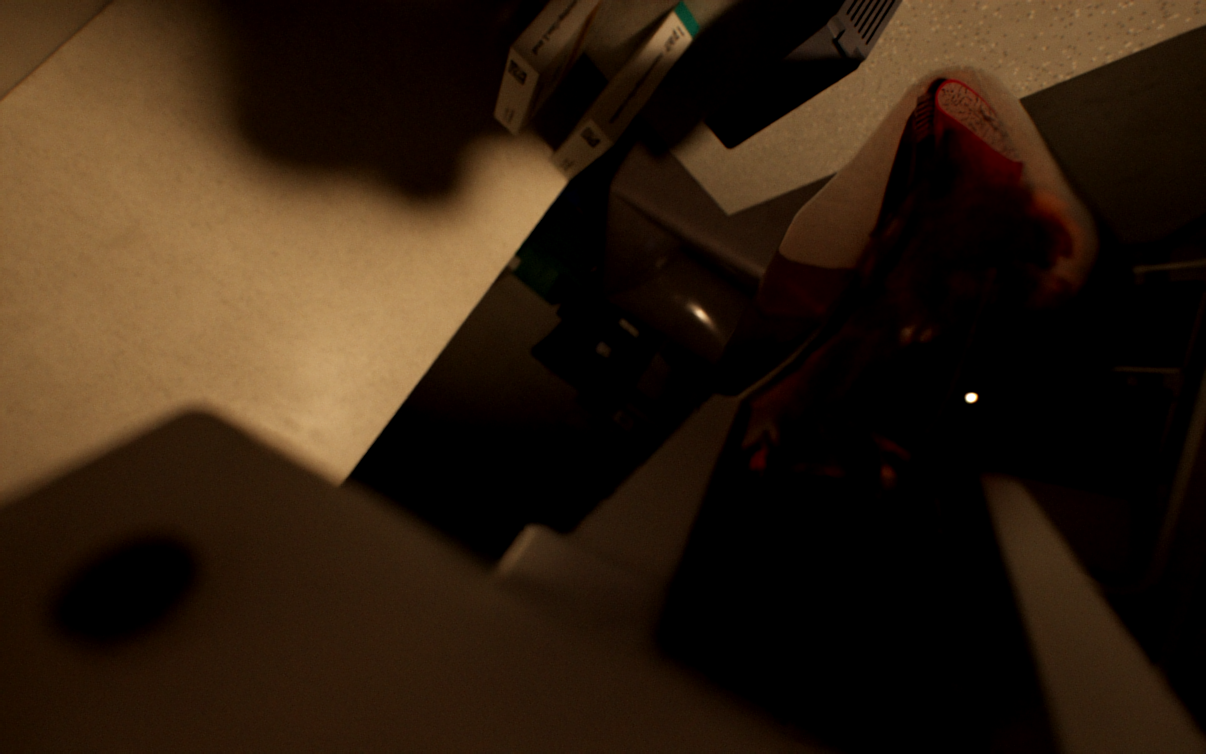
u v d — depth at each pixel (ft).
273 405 1.529
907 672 0.183
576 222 6.850
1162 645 2.545
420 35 1.641
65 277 1.303
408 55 1.629
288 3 1.476
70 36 1.276
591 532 0.188
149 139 1.358
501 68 1.765
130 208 1.350
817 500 0.207
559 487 9.226
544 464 9.060
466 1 1.697
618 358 7.372
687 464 0.224
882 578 0.179
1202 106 2.885
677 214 3.235
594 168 6.907
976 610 0.178
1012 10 0.863
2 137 1.235
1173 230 3.540
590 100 1.924
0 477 1.275
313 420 1.580
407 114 1.640
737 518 0.223
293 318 1.536
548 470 9.104
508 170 1.801
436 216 1.702
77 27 1.277
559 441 9.162
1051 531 0.193
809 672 0.225
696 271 4.977
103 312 1.341
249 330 1.488
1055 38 0.862
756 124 0.932
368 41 1.575
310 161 1.528
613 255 4.267
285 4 1.473
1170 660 2.495
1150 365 3.107
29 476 1.298
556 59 1.149
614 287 4.993
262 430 1.521
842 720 13.458
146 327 1.382
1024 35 0.883
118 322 1.356
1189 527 2.721
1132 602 2.758
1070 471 3.162
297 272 1.533
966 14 0.906
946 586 12.784
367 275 1.620
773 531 0.201
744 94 0.889
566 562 0.170
